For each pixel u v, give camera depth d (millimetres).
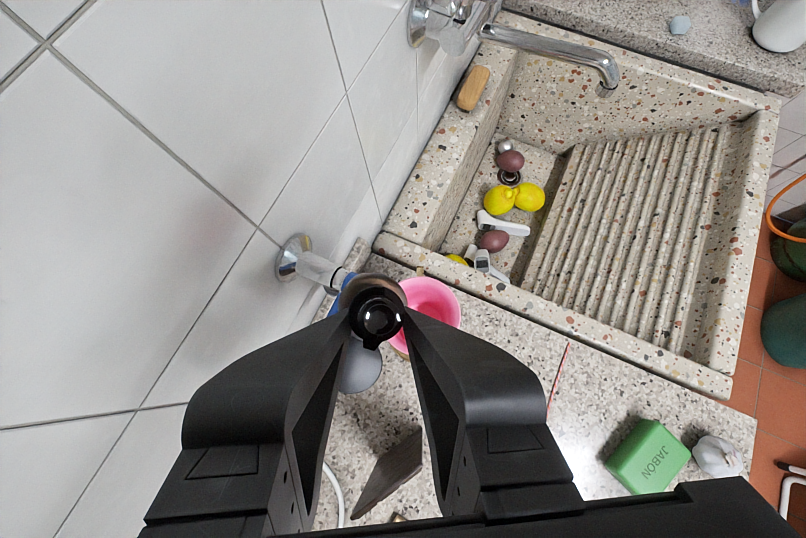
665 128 742
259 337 327
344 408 451
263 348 89
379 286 127
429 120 564
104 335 174
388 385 460
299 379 73
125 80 137
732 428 444
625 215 706
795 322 1237
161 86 151
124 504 243
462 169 652
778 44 617
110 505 230
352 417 448
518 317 488
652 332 573
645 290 612
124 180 152
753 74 632
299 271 313
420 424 445
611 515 58
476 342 97
